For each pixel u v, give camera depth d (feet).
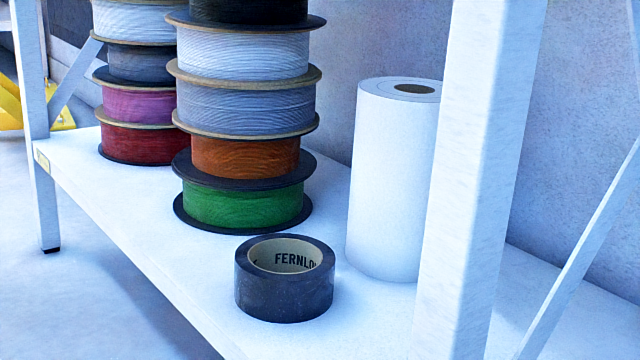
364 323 2.163
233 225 2.754
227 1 2.432
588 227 1.469
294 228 2.819
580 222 2.585
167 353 3.150
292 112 2.634
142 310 3.485
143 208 2.924
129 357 3.104
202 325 2.211
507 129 1.108
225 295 2.277
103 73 3.455
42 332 3.250
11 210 4.558
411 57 3.161
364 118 2.307
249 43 2.471
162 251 2.553
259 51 2.492
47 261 3.918
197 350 3.186
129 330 3.308
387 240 2.378
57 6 7.375
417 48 3.118
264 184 2.673
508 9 1.005
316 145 3.932
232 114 2.549
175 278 2.366
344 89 3.619
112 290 3.655
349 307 2.250
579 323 2.239
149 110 3.348
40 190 3.835
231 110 2.543
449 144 1.145
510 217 2.858
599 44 2.386
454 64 1.102
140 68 3.315
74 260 3.948
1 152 5.643
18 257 3.943
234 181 2.685
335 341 2.059
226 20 2.459
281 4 2.477
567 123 2.550
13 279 3.703
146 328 3.333
